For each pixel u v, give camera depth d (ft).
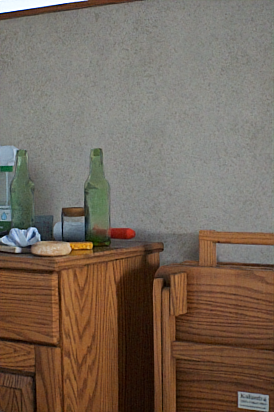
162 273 6.215
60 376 6.003
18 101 7.869
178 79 6.974
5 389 6.230
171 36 6.988
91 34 7.404
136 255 6.707
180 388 6.181
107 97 7.348
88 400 6.266
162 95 7.061
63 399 6.030
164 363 6.081
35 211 7.825
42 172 7.760
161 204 7.118
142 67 7.149
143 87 7.153
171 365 6.077
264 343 5.814
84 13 7.432
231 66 6.717
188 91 6.931
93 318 6.310
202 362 6.017
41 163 7.761
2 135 7.991
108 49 7.319
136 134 7.213
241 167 6.718
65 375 6.030
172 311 6.018
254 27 6.595
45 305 5.985
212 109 6.825
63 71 7.582
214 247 6.087
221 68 6.764
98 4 7.276
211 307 6.017
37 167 7.788
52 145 7.685
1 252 6.384
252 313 5.852
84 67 7.460
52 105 7.664
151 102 7.120
